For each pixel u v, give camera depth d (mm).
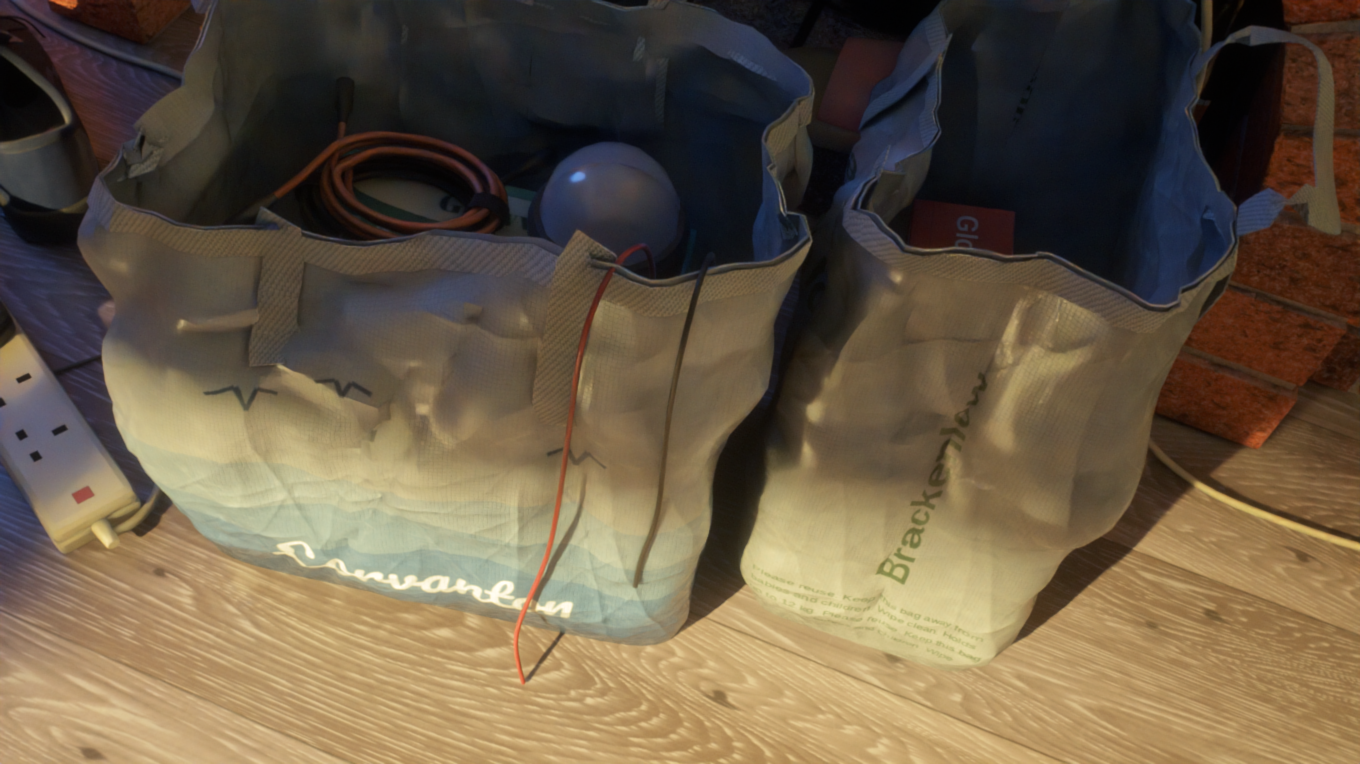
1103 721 926
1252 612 994
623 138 858
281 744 850
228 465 753
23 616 882
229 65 832
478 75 867
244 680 873
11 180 1021
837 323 734
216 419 724
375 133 824
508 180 842
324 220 812
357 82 879
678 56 813
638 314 632
